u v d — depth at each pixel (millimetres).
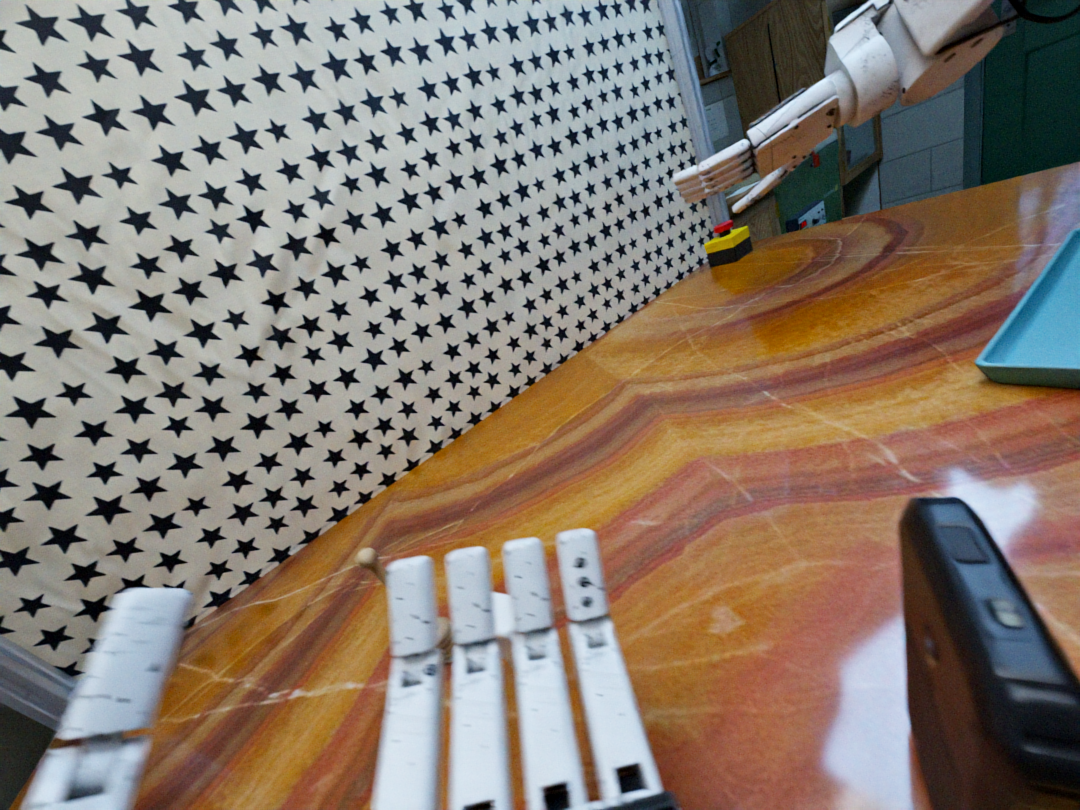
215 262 455
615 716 110
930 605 87
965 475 229
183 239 437
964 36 335
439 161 576
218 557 496
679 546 275
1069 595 165
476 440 606
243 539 508
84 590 431
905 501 232
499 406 688
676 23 752
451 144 582
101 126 391
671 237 865
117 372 423
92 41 379
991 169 1711
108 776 77
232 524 499
